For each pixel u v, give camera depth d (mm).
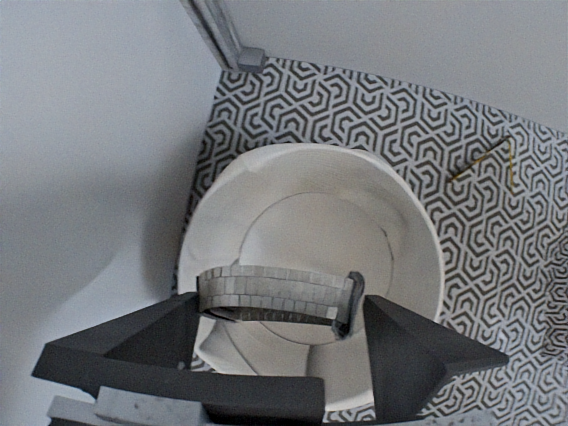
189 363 142
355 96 442
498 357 70
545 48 257
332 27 348
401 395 97
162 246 398
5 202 156
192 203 452
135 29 241
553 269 401
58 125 189
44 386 203
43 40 154
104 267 279
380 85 440
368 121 438
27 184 172
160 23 274
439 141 429
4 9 129
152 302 393
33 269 187
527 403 392
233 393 62
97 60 209
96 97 221
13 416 176
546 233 406
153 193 350
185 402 60
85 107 212
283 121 448
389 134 435
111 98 240
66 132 199
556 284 396
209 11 306
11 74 141
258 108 452
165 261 414
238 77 457
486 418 59
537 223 409
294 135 446
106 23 204
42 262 196
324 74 447
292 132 446
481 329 409
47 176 189
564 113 358
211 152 454
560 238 402
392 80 438
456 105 429
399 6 279
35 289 191
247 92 455
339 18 327
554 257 402
